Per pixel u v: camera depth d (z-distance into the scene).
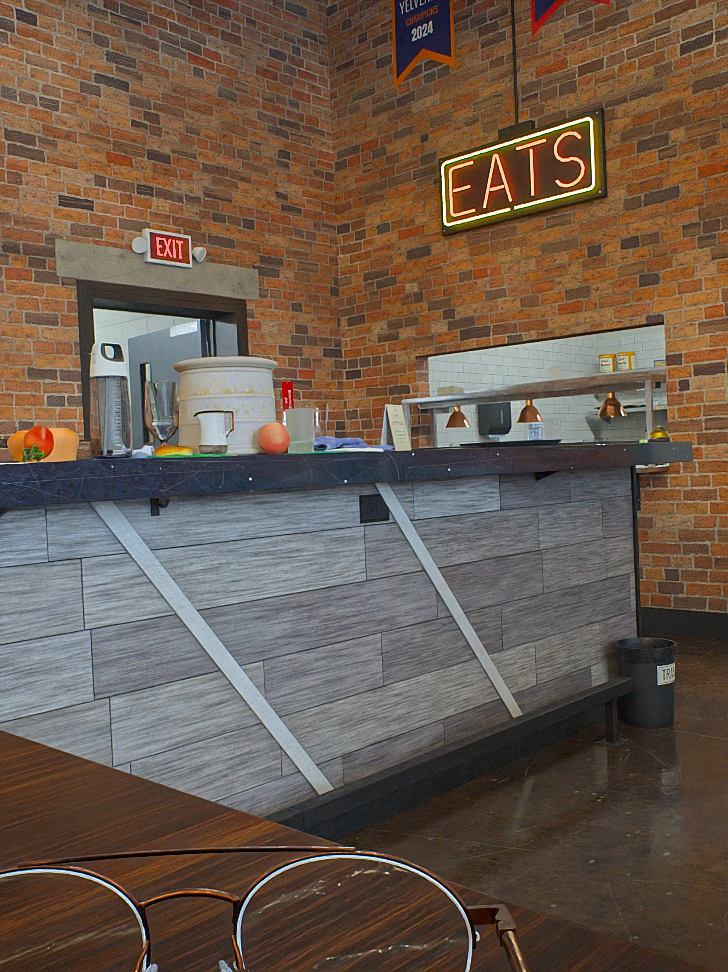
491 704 3.181
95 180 5.548
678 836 2.584
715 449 5.145
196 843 0.343
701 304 5.160
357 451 2.392
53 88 5.363
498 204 5.957
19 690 1.979
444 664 3.003
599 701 3.330
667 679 3.598
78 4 5.485
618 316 5.495
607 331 5.654
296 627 2.547
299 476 2.235
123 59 5.698
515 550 3.297
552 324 5.793
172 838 0.349
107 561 2.134
